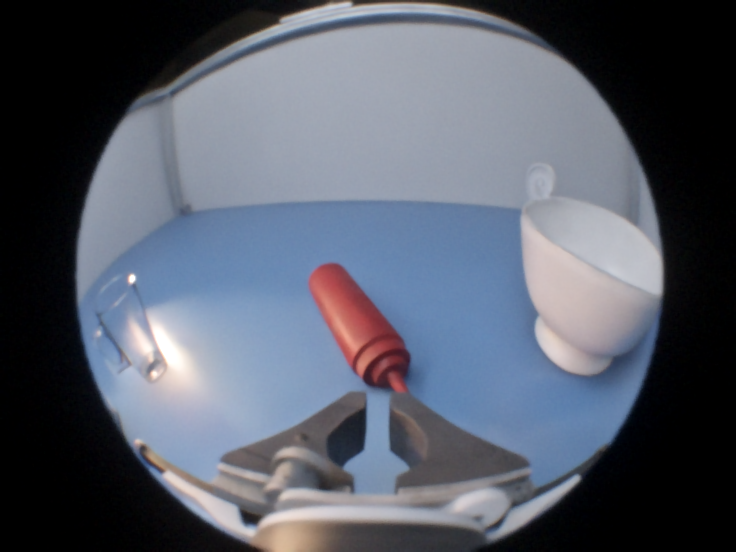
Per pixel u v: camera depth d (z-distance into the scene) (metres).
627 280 0.243
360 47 0.542
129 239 0.697
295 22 0.477
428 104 0.599
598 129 0.464
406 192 0.739
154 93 0.551
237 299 0.401
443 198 0.723
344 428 0.106
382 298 0.382
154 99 0.593
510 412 0.212
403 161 0.696
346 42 0.538
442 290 0.388
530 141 0.575
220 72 0.621
